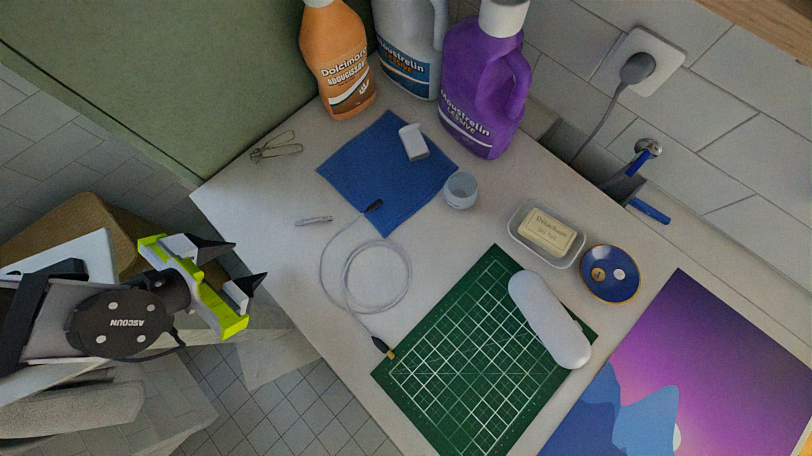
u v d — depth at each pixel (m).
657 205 0.581
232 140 0.606
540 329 0.485
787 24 0.193
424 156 0.614
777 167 0.435
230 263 1.492
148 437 0.984
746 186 0.482
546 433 0.472
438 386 0.492
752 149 0.441
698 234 0.562
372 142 0.635
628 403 0.480
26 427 0.646
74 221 0.969
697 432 0.467
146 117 0.470
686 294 0.528
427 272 0.553
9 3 0.306
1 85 0.770
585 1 0.462
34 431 0.663
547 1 0.502
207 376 1.340
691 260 0.548
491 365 0.500
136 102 0.447
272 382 1.325
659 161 0.554
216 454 1.250
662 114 0.494
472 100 0.498
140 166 1.147
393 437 0.476
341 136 0.645
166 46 0.428
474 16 0.454
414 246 0.568
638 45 0.443
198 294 0.398
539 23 0.537
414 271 0.554
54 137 0.916
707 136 0.470
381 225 0.580
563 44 0.532
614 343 0.509
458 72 0.479
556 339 0.474
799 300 0.523
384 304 0.535
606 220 0.574
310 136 0.647
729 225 0.543
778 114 0.395
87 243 0.557
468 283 0.541
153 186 1.237
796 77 0.360
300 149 0.638
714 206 0.539
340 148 0.633
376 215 0.586
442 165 0.615
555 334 0.475
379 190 0.603
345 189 0.603
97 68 0.393
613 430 0.470
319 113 0.664
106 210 0.979
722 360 0.496
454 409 0.482
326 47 0.492
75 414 0.731
